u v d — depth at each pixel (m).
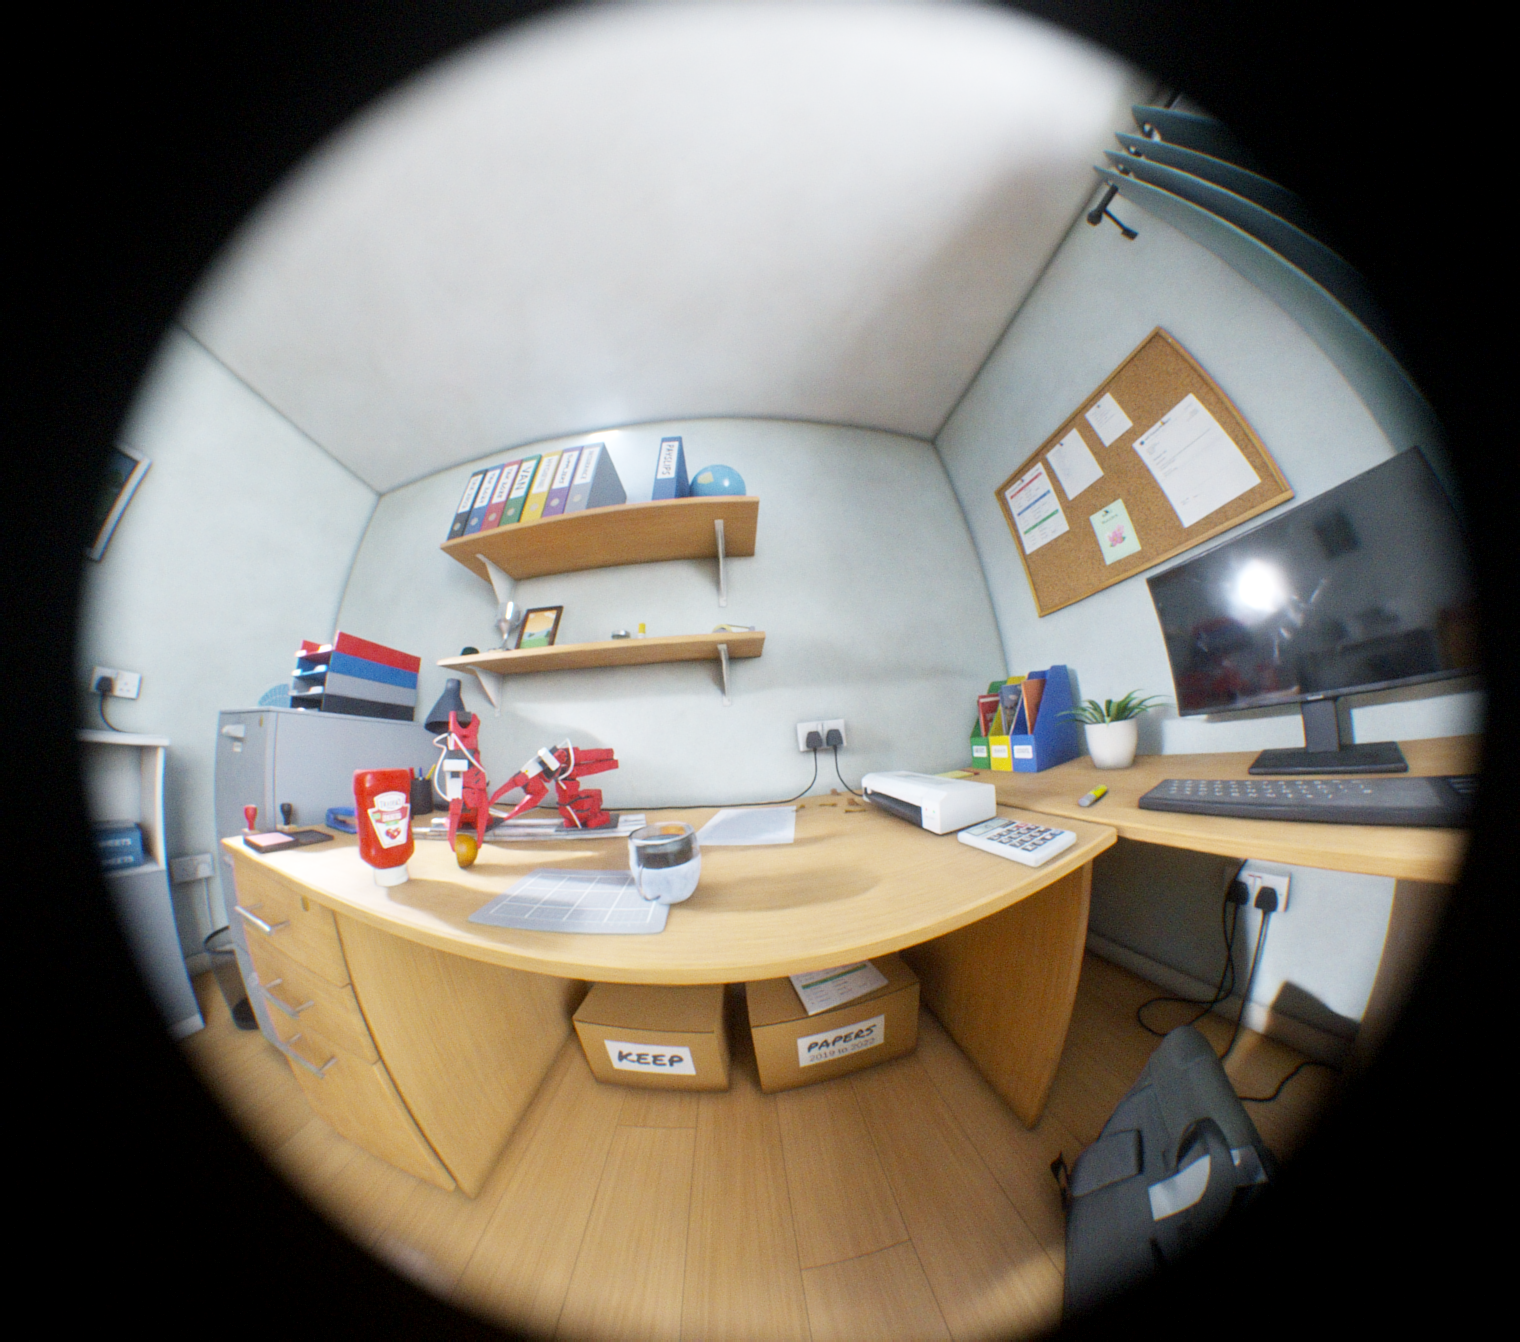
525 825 0.557
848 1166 0.217
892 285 0.623
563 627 0.954
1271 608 0.190
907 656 1.093
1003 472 0.988
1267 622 0.199
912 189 0.300
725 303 0.694
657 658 0.922
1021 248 0.384
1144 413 0.394
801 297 0.689
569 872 0.368
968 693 1.101
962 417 1.118
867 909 0.279
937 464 1.348
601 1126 0.267
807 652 1.046
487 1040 0.279
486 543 0.712
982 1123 0.239
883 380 1.044
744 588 1.062
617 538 0.867
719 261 0.542
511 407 0.864
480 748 0.829
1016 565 1.037
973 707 1.093
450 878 0.271
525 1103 0.256
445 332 0.446
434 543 0.929
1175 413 0.318
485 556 0.768
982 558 1.227
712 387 1.054
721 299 0.677
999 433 0.943
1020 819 0.428
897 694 1.060
